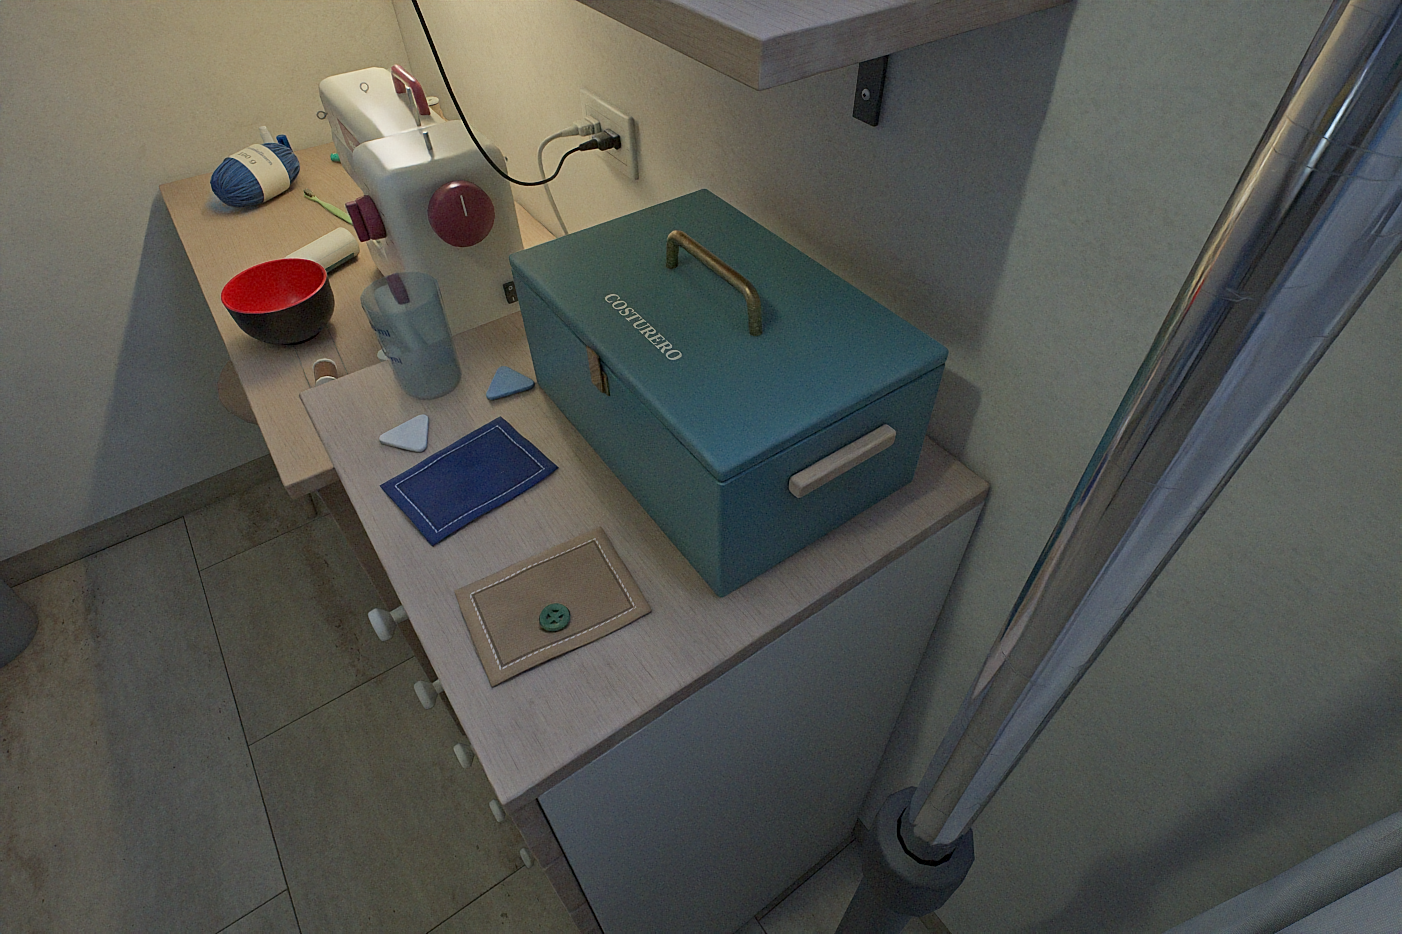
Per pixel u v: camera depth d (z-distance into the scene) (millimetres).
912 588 656
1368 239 98
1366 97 89
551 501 605
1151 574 155
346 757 1365
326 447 650
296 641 1531
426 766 1352
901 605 667
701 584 548
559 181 1105
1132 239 435
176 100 1299
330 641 1530
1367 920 295
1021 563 633
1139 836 659
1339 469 397
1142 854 666
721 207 658
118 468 1613
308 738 1390
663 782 579
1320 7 324
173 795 1320
